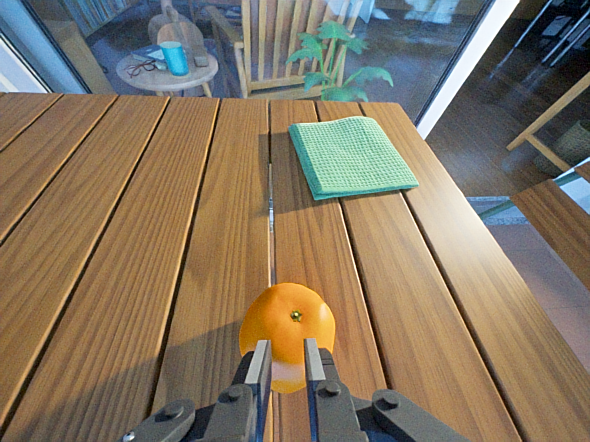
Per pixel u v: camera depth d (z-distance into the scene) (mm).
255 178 267
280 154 297
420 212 253
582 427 149
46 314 167
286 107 372
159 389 146
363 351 167
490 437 143
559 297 981
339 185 253
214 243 212
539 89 2387
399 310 187
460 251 226
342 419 60
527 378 164
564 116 2044
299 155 284
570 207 349
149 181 253
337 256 213
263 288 190
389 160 291
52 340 157
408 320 182
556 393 160
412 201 263
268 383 99
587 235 328
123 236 209
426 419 59
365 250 219
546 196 375
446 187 282
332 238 224
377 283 199
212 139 321
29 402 138
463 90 2233
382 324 179
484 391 157
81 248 200
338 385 72
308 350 100
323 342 130
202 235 216
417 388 156
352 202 255
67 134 291
